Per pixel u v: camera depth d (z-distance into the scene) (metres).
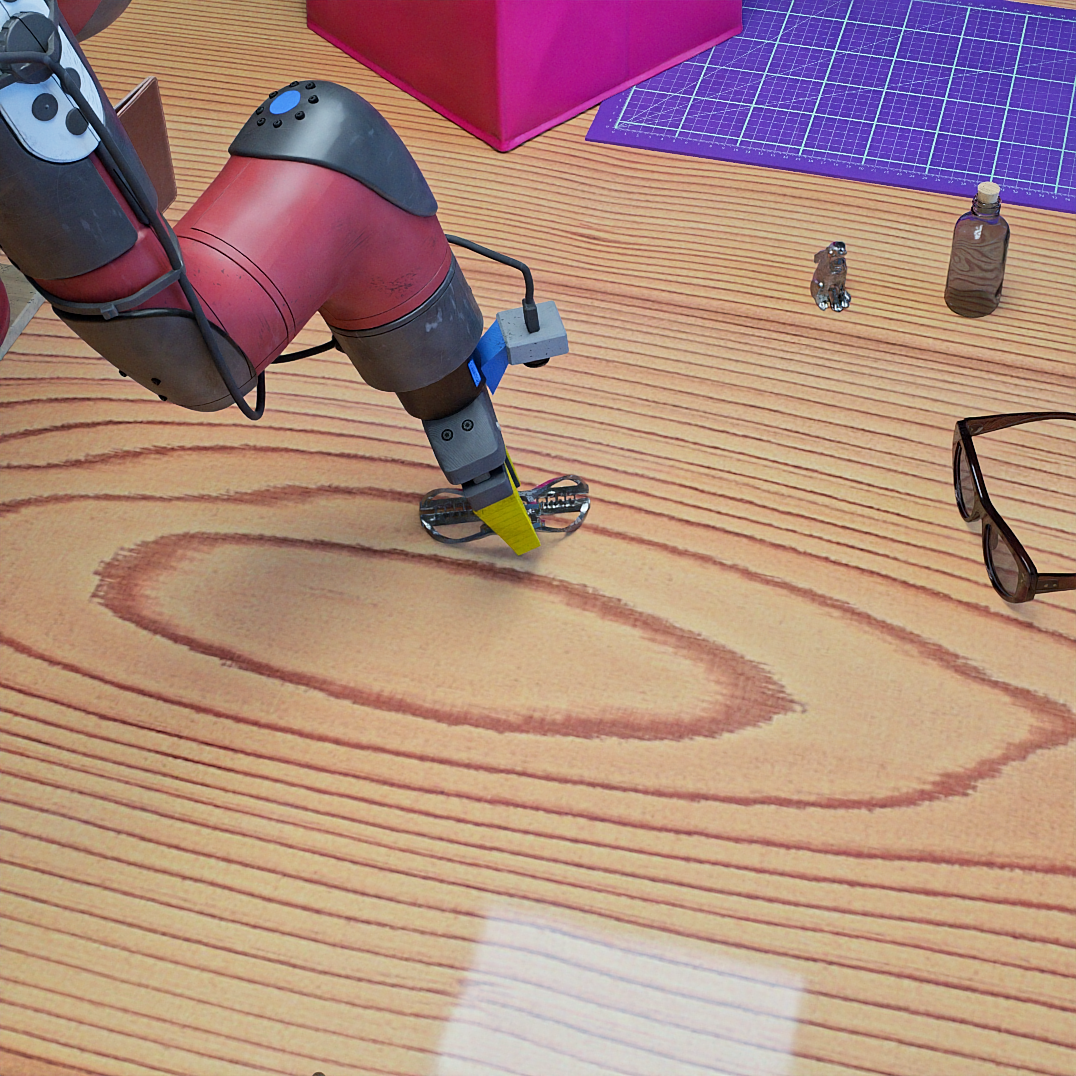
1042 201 1.554
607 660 1.234
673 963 1.080
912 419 1.384
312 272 1.053
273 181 1.049
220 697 1.219
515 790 1.165
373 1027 1.056
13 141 0.905
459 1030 1.054
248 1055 1.046
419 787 1.168
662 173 1.595
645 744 1.187
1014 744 1.181
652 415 1.392
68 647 1.250
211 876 1.126
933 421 1.382
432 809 1.156
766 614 1.258
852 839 1.135
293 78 1.704
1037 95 1.659
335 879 1.123
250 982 1.077
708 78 1.685
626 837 1.140
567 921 1.101
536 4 1.548
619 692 1.216
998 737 1.185
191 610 1.271
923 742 1.184
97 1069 1.041
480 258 1.521
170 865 1.132
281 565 1.297
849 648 1.237
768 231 1.538
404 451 1.371
